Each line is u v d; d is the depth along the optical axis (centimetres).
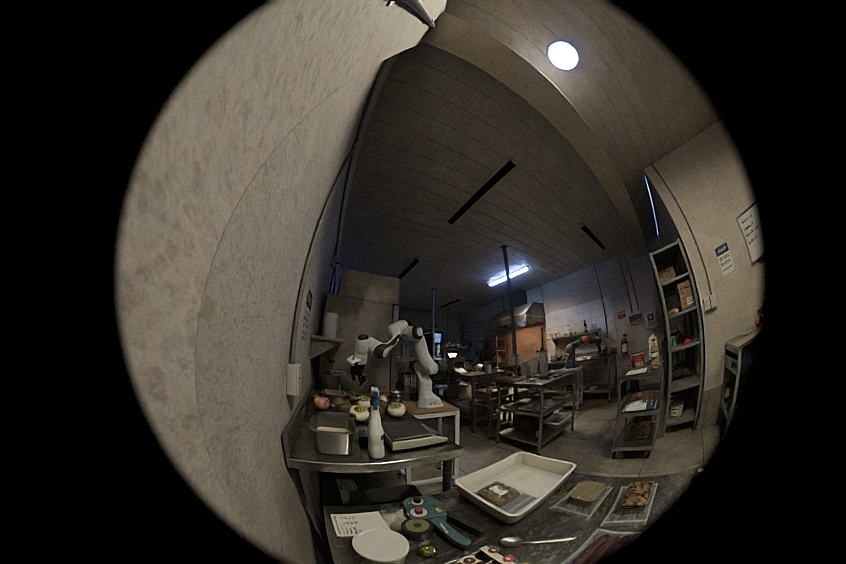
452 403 316.0
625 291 291.6
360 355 107.8
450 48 58.6
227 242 15.4
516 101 105.5
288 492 20.7
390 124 130.3
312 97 9.8
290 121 8.9
